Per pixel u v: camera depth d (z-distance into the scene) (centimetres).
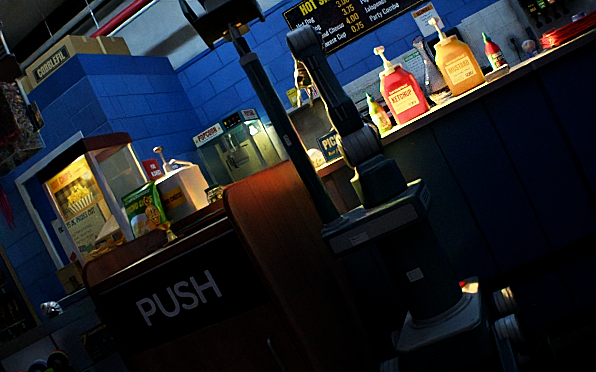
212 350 141.8
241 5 150.0
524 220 180.2
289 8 480.8
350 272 203.3
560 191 174.5
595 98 164.4
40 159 424.9
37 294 455.7
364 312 180.3
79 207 260.9
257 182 152.1
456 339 137.3
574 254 175.3
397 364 150.4
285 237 152.1
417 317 152.8
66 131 411.0
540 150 174.3
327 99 154.8
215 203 193.9
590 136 167.2
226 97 516.9
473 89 189.5
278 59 494.4
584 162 169.3
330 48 476.6
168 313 144.3
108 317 151.5
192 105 529.5
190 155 484.3
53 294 448.9
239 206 136.4
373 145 151.4
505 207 181.5
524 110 173.6
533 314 184.8
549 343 168.1
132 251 174.6
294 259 150.8
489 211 183.4
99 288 149.9
